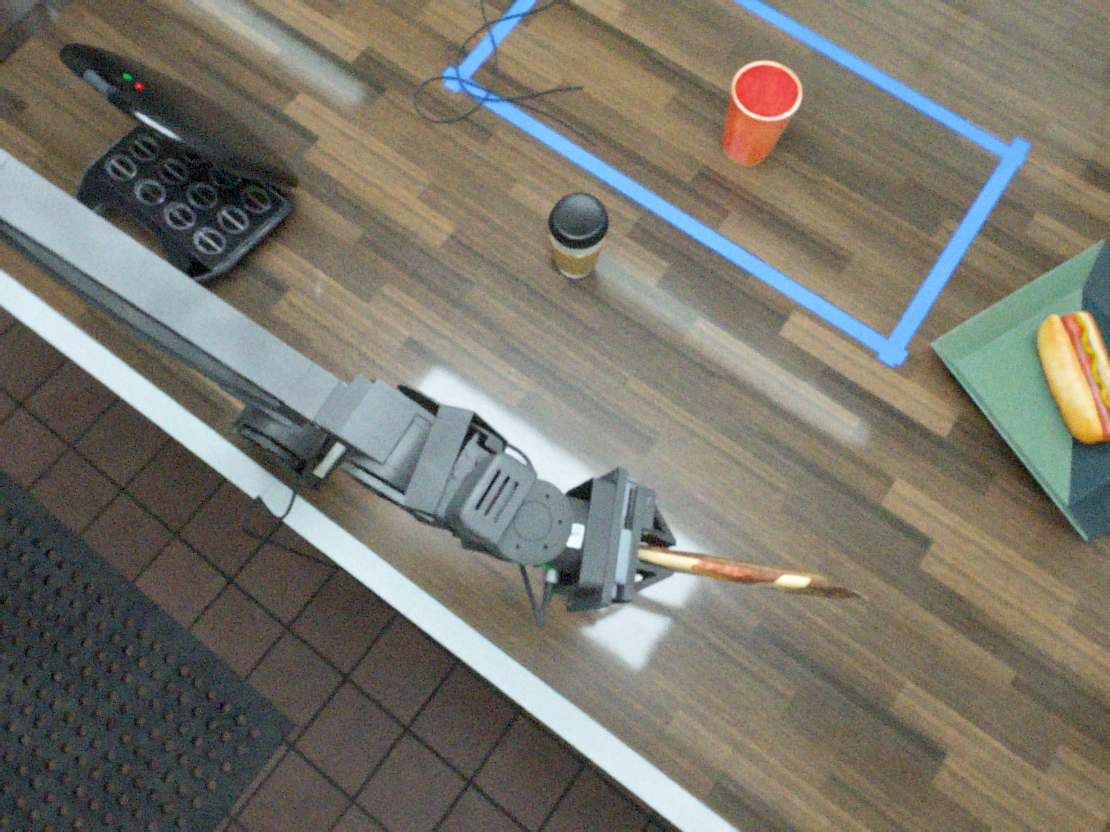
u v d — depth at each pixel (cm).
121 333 91.5
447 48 104.1
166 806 150.3
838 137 100.4
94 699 154.8
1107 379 86.5
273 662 158.2
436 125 100.5
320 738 154.0
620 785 152.0
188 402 89.1
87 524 166.2
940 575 84.0
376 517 85.3
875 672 81.0
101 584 161.3
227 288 93.4
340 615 161.0
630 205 97.2
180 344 64.2
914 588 83.6
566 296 93.4
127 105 75.2
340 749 153.5
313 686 156.9
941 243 96.0
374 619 160.8
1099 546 85.1
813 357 91.4
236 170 82.3
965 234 96.3
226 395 89.4
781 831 76.5
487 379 90.2
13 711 154.0
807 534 85.2
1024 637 82.2
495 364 90.8
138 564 163.8
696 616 82.5
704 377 90.5
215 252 90.1
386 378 90.1
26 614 159.5
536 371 90.6
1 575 161.7
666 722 79.4
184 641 158.5
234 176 94.2
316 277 93.9
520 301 93.2
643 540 62.8
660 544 63.2
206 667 156.8
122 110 75.2
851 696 80.3
